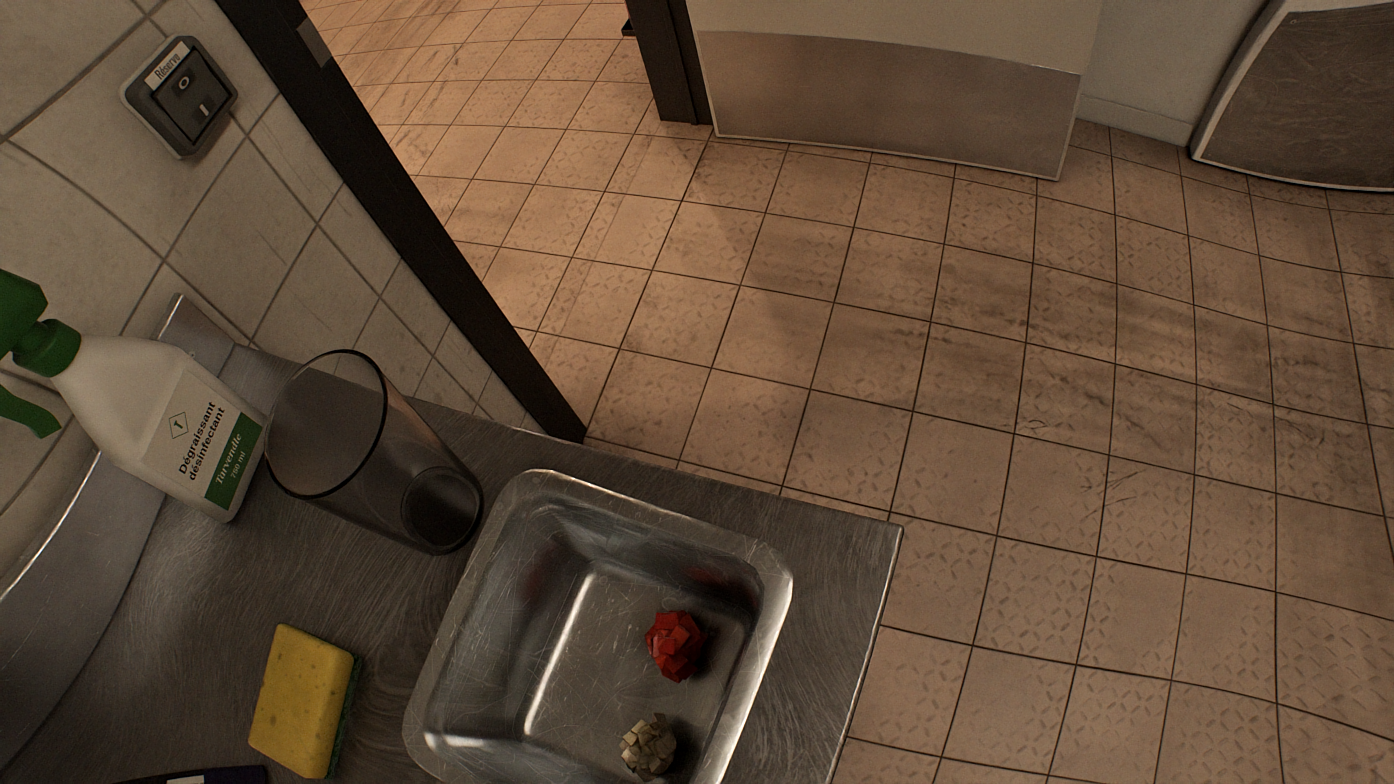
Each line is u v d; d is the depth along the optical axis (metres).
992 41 1.309
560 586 0.432
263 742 0.398
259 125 0.603
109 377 0.384
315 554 0.495
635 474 0.480
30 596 0.441
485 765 0.334
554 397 1.360
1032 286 1.492
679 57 1.672
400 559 0.482
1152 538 1.198
